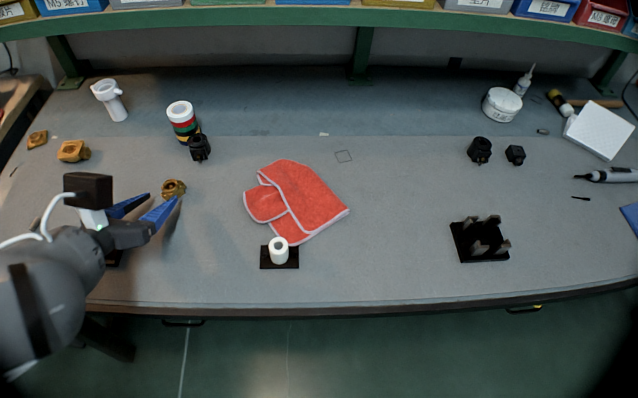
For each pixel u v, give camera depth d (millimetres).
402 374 1128
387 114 817
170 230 600
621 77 1007
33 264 295
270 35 843
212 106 821
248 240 592
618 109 877
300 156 721
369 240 597
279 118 799
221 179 676
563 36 565
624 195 671
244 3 538
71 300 315
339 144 746
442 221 625
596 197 667
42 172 675
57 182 660
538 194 670
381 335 1215
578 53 880
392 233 607
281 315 516
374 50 886
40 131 746
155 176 677
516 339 1196
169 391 1071
